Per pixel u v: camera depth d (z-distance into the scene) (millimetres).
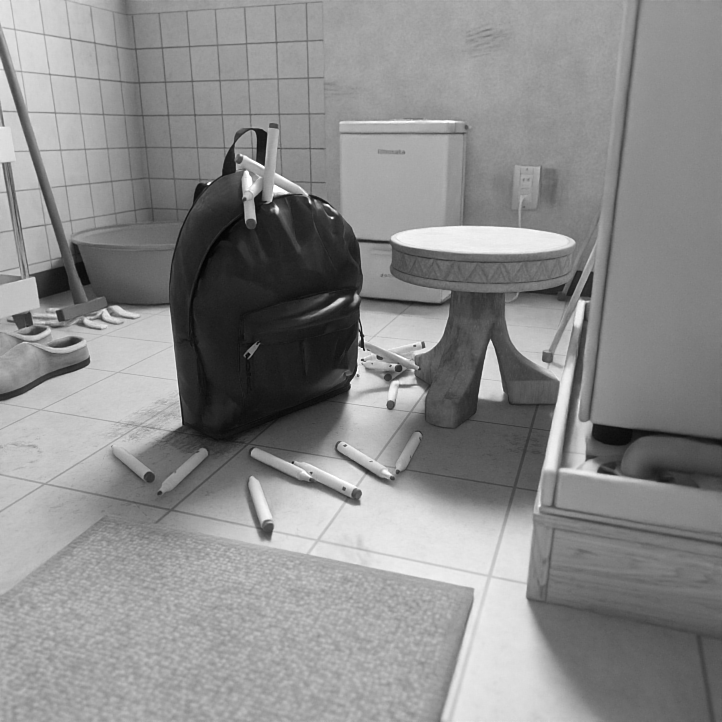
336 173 2054
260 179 981
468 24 1802
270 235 960
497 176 1899
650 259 682
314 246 1012
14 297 1445
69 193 1971
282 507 847
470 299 1092
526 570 725
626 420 741
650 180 659
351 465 953
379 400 1184
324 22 1926
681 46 617
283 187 999
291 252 973
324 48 1949
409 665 585
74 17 1917
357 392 1220
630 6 620
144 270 1786
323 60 1959
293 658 593
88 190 2042
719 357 689
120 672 578
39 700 550
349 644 609
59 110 1902
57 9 1857
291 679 571
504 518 822
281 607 657
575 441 784
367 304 1841
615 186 673
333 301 1038
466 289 982
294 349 998
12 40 1731
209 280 938
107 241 2085
